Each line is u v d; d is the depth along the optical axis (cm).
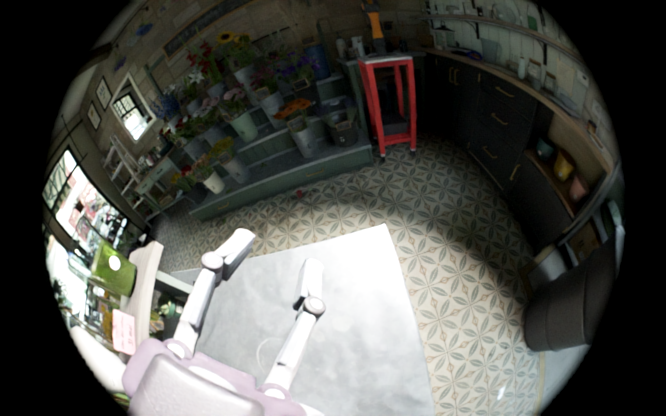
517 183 73.1
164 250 167.7
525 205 68.9
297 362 5.1
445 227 99.9
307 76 120.9
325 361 20.4
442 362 56.0
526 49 28.5
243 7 71.8
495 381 33.3
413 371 16.3
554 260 52.8
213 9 61.5
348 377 18.1
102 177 114.2
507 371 33.1
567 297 20.0
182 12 47.8
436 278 84.5
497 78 55.0
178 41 71.9
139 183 145.3
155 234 202.1
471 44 73.6
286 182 150.3
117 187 149.1
